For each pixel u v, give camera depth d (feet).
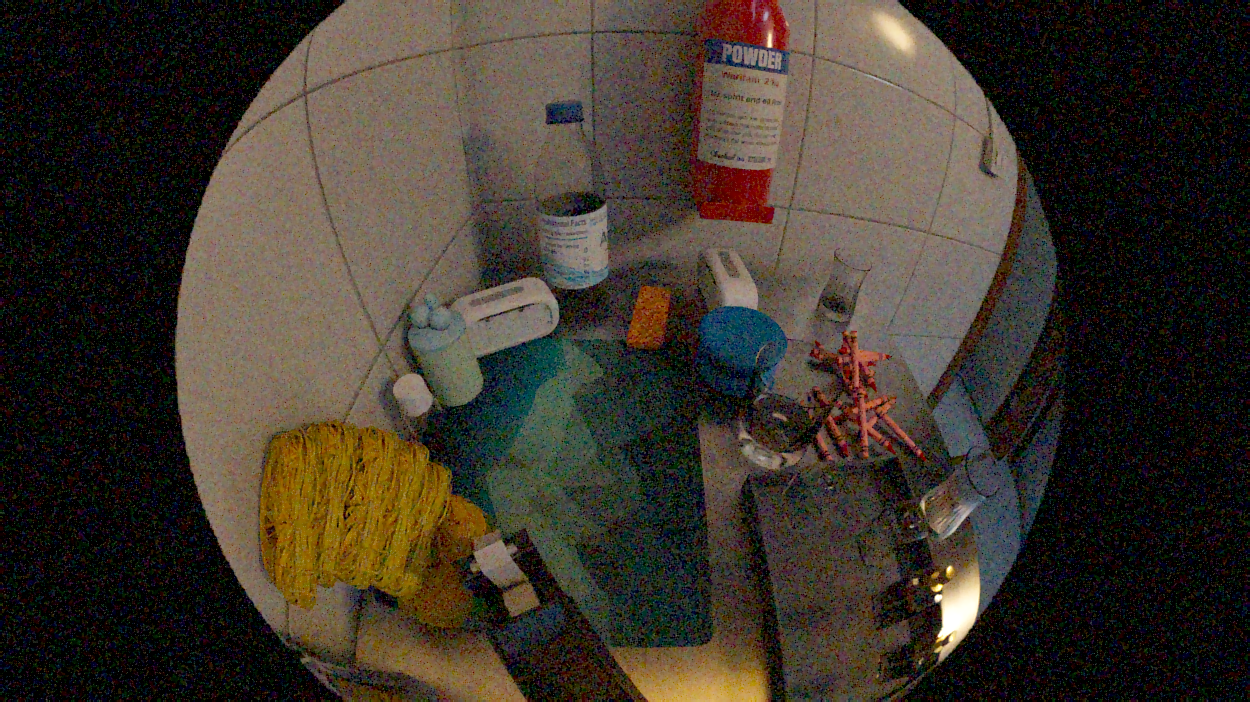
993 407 4.322
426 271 1.388
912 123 1.421
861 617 0.794
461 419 1.327
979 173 1.484
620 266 2.163
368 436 0.733
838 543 0.977
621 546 1.021
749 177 1.399
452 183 1.532
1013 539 2.874
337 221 0.834
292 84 0.473
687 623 0.857
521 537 0.695
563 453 1.241
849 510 1.051
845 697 0.606
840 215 1.865
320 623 0.604
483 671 0.741
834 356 1.492
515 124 1.620
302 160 0.638
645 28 1.304
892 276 2.096
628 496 1.134
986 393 4.563
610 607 0.894
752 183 1.420
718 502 1.118
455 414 1.342
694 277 1.963
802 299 1.850
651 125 1.626
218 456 0.418
